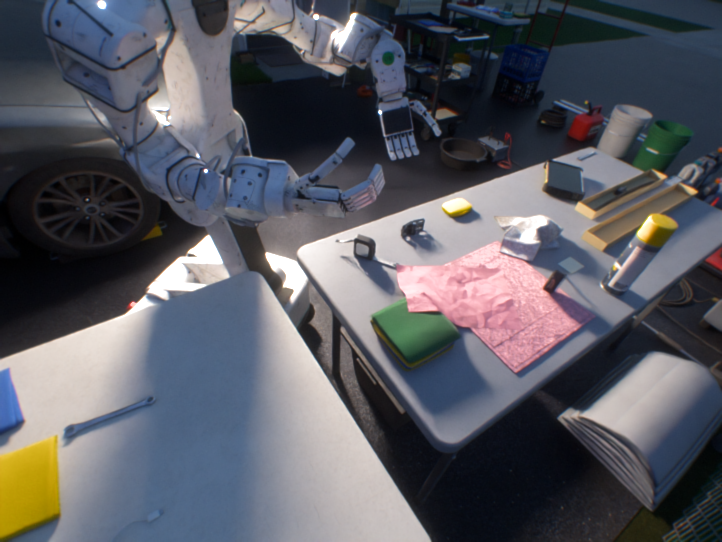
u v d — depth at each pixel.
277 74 4.290
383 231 1.137
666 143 2.926
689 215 1.323
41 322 1.692
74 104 1.549
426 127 3.180
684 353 1.779
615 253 1.136
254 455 0.659
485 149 2.998
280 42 5.253
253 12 0.878
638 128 3.112
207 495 0.609
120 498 0.597
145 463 0.637
